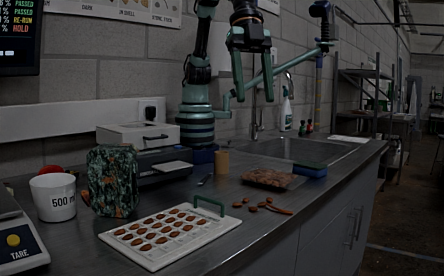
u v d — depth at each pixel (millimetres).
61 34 835
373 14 3985
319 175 873
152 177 764
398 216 2652
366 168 1322
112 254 436
